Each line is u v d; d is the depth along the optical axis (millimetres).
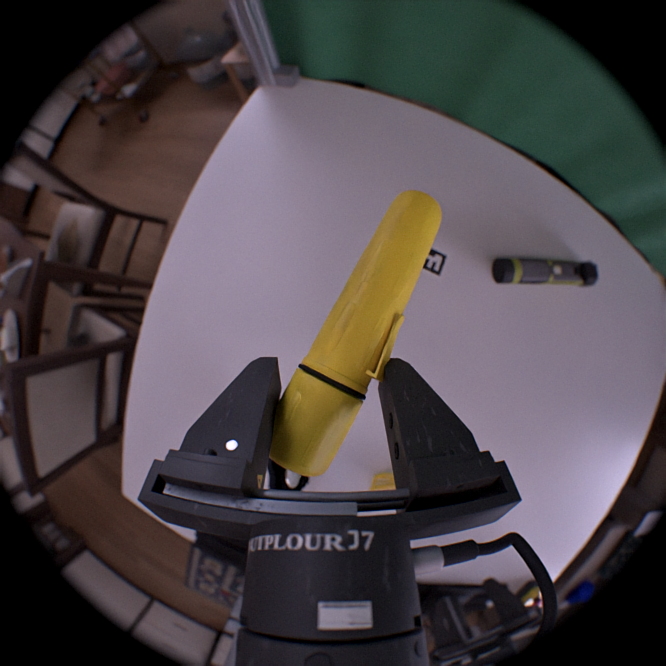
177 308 398
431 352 382
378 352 148
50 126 982
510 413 378
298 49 301
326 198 382
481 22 156
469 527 85
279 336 391
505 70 213
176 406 403
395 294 150
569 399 371
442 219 375
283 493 87
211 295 394
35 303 508
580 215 360
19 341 450
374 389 387
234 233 390
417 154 373
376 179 378
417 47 245
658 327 351
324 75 364
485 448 381
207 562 1245
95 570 1130
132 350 767
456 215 374
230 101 1156
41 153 1039
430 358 382
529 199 366
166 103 1175
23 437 287
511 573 384
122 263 1209
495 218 371
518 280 337
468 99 308
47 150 1087
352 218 381
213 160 389
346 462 392
